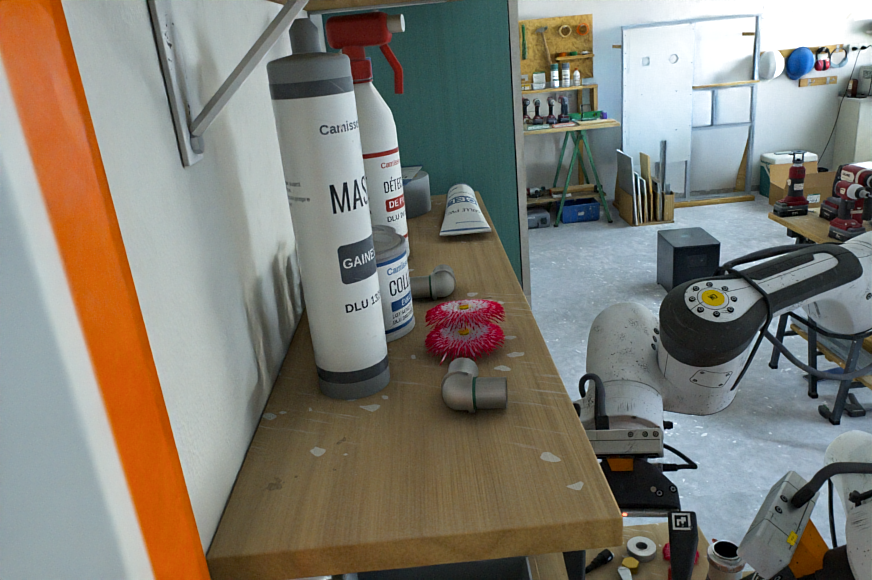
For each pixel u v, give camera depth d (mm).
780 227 5437
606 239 5553
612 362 806
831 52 6117
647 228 5738
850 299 794
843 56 6181
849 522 449
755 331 724
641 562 1159
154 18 324
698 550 1173
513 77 998
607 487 347
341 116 401
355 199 419
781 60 6006
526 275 1103
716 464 2681
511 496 347
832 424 2859
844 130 6267
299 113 393
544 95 6195
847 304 798
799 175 2959
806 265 780
